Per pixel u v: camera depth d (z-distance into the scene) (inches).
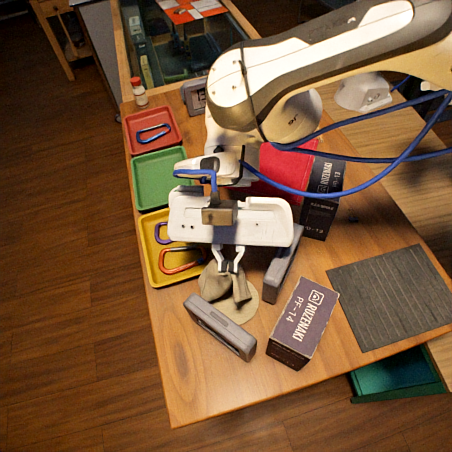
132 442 47.75
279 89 11.80
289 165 29.39
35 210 76.69
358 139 40.22
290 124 14.64
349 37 10.22
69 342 57.58
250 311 22.01
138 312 60.04
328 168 21.99
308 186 21.27
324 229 23.31
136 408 50.57
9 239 72.29
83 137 91.07
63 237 71.31
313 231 24.02
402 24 9.42
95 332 58.37
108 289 63.19
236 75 12.21
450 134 80.40
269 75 11.76
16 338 58.61
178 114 35.17
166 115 35.07
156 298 23.21
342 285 22.51
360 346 20.06
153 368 54.07
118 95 85.59
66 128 94.42
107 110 97.60
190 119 34.48
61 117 98.03
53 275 65.92
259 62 11.85
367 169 28.56
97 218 73.58
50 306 61.95
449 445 43.91
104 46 73.71
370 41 9.93
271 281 19.18
